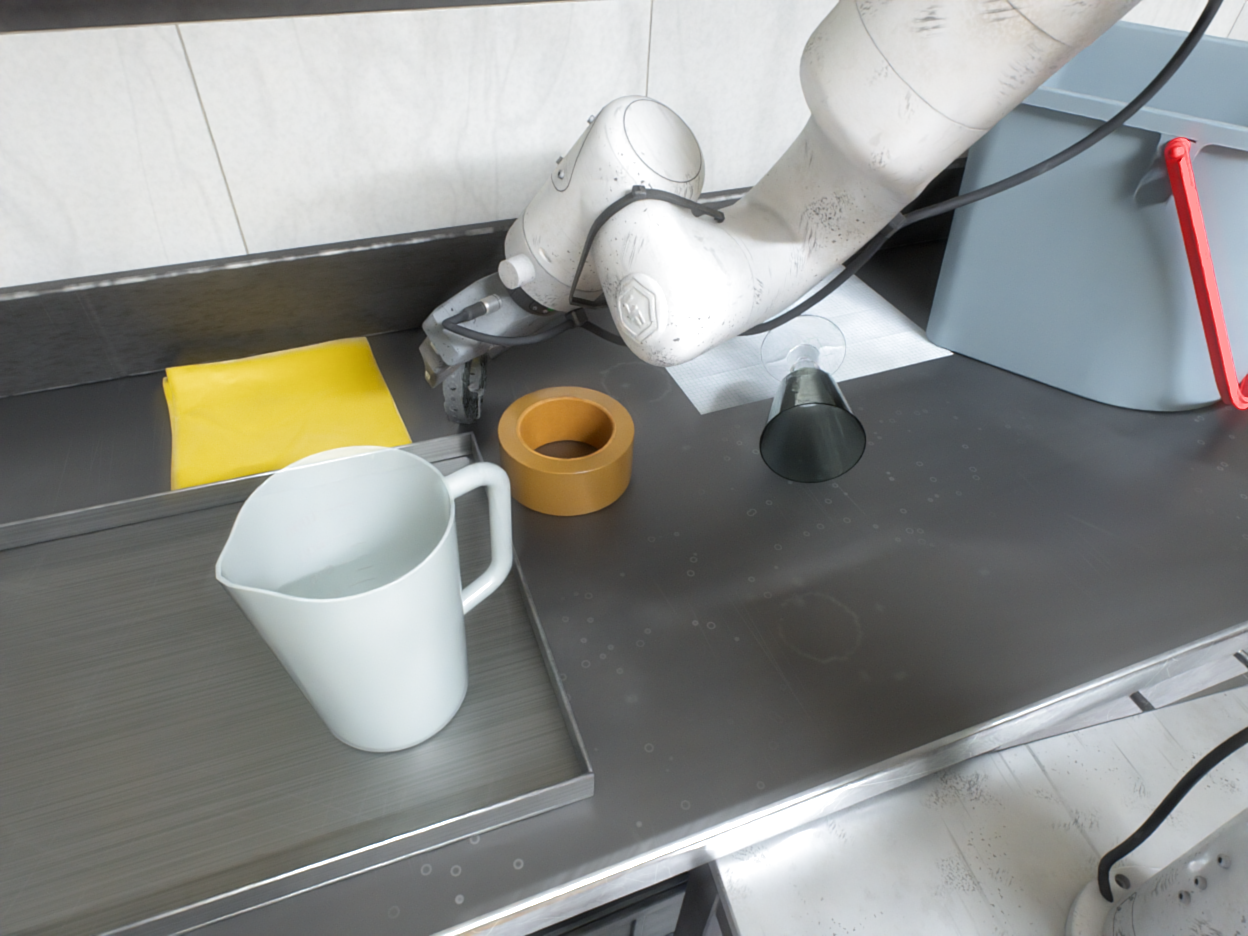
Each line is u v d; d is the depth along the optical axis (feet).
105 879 1.367
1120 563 1.995
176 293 2.324
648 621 1.820
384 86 2.226
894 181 1.120
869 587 1.914
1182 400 2.430
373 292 2.545
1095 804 1.700
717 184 2.824
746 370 2.567
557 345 2.644
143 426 2.276
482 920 1.350
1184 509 2.147
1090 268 2.271
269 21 2.029
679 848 1.451
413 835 1.366
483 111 2.368
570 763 1.547
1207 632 1.843
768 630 1.811
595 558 1.956
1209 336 2.162
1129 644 1.812
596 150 1.402
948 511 2.115
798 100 2.718
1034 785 1.728
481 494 2.092
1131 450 2.326
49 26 1.879
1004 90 0.983
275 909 1.352
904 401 2.470
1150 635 1.832
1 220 2.106
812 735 1.621
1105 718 2.331
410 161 2.388
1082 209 2.195
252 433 2.239
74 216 2.162
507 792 1.501
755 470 2.213
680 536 2.019
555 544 1.987
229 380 2.393
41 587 1.825
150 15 1.933
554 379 2.502
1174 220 2.083
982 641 1.806
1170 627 1.851
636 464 2.217
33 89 1.947
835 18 1.052
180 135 2.125
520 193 2.581
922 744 1.613
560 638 1.779
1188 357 2.308
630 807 1.500
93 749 1.540
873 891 1.557
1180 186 1.985
